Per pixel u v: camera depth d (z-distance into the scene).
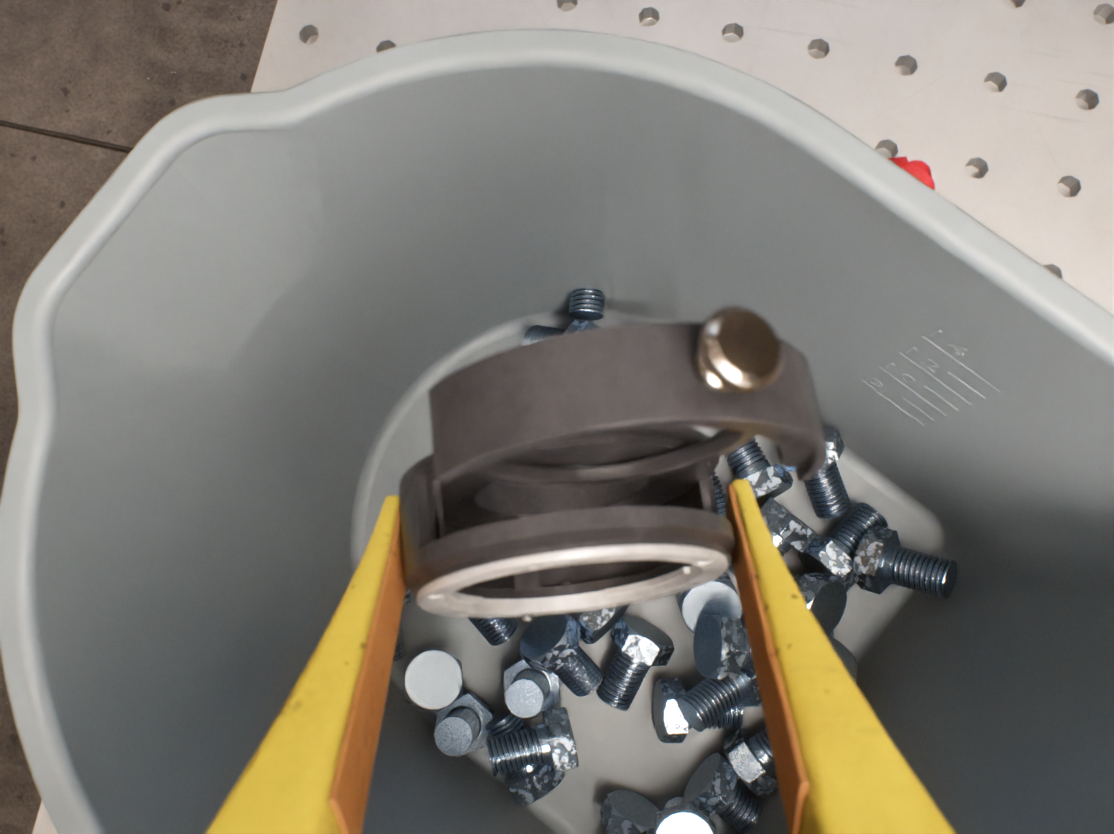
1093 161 0.512
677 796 0.491
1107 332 0.247
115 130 1.472
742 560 0.187
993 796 0.313
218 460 0.369
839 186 0.267
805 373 0.146
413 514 0.182
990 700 0.355
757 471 0.477
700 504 0.205
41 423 0.273
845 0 0.536
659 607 0.503
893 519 0.496
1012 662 0.360
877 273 0.298
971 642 0.398
